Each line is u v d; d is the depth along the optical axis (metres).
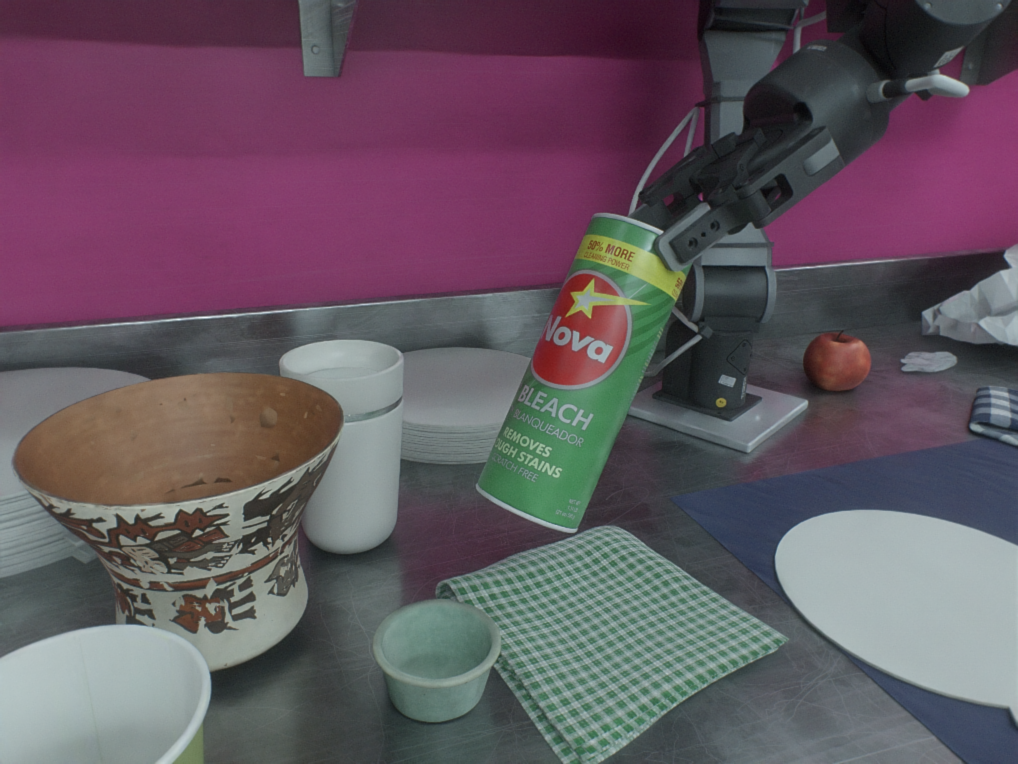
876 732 0.446
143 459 0.516
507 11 0.850
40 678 0.294
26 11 0.703
